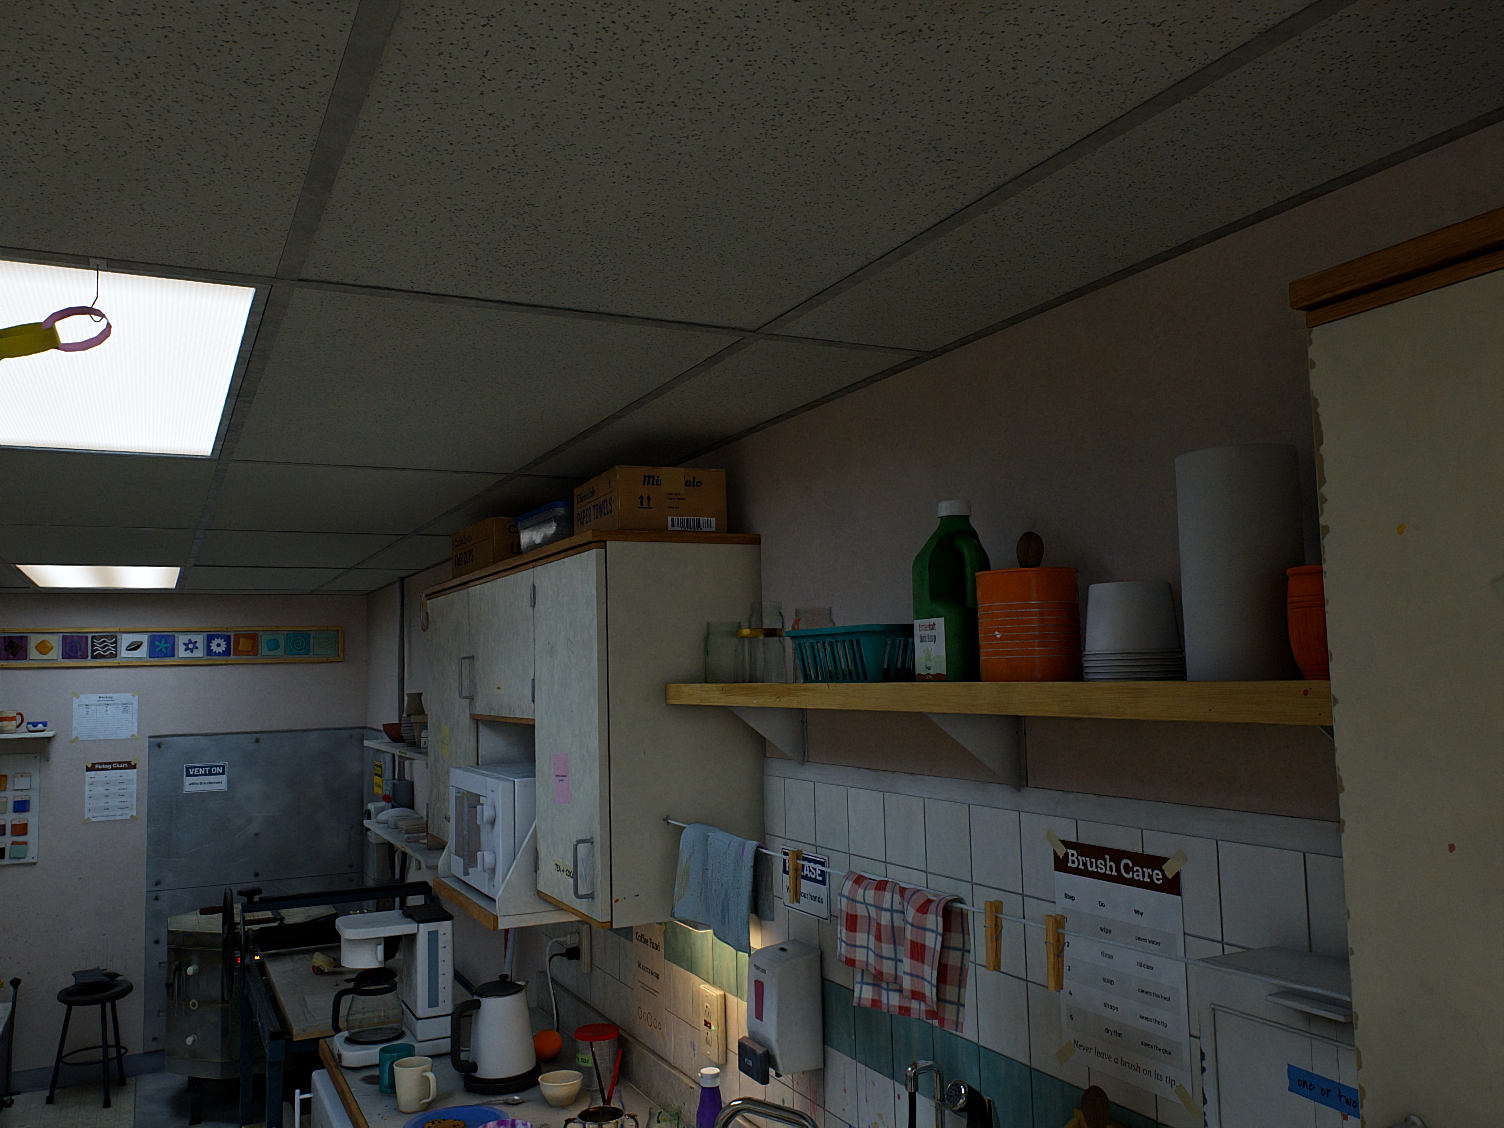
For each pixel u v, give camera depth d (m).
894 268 1.391
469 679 2.975
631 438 2.362
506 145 1.048
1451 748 0.731
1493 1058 0.705
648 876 2.132
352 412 2.062
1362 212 1.158
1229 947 1.276
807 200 1.186
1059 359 1.542
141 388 1.872
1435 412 0.744
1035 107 1.000
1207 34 0.890
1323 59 0.929
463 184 1.128
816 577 2.096
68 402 1.951
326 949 4.555
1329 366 0.811
